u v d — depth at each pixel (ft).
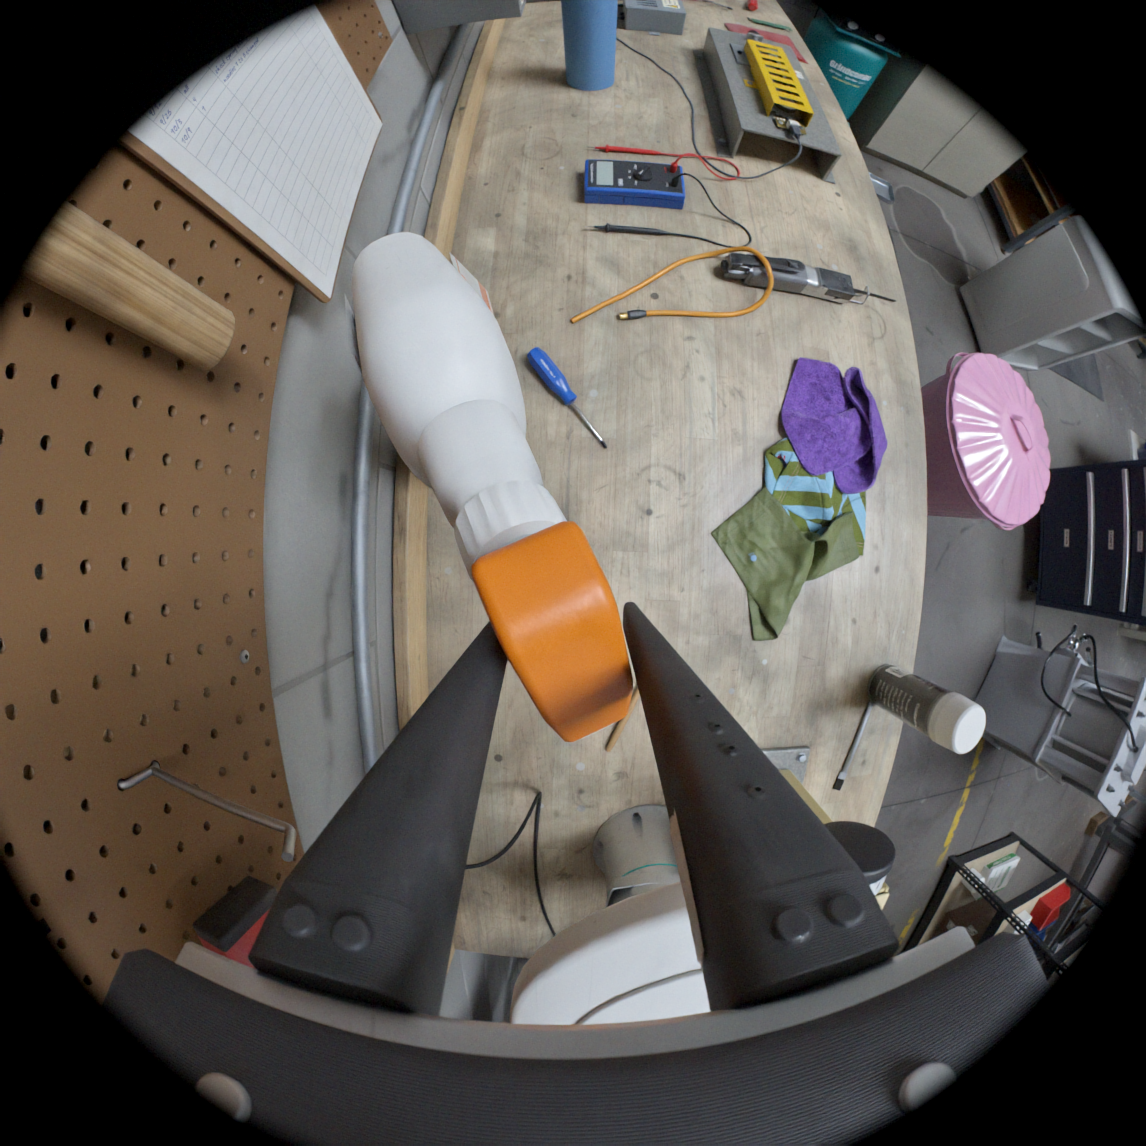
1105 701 2.489
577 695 0.349
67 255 0.180
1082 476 3.249
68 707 0.349
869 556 1.883
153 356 0.465
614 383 1.866
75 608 0.378
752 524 1.853
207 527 0.671
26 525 0.284
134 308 0.319
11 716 0.250
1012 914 3.292
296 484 1.080
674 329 1.830
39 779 0.270
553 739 2.019
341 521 1.347
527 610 0.294
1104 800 2.139
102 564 0.430
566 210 1.785
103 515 0.425
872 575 1.890
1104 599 2.945
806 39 2.384
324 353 1.116
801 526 1.872
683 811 0.203
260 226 0.585
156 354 0.470
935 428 2.977
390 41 0.676
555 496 1.921
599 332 1.846
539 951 0.508
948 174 3.605
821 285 1.648
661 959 0.428
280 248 0.670
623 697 0.384
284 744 1.030
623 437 1.887
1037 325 3.020
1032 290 2.836
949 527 4.681
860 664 1.931
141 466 0.492
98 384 0.369
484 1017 3.089
